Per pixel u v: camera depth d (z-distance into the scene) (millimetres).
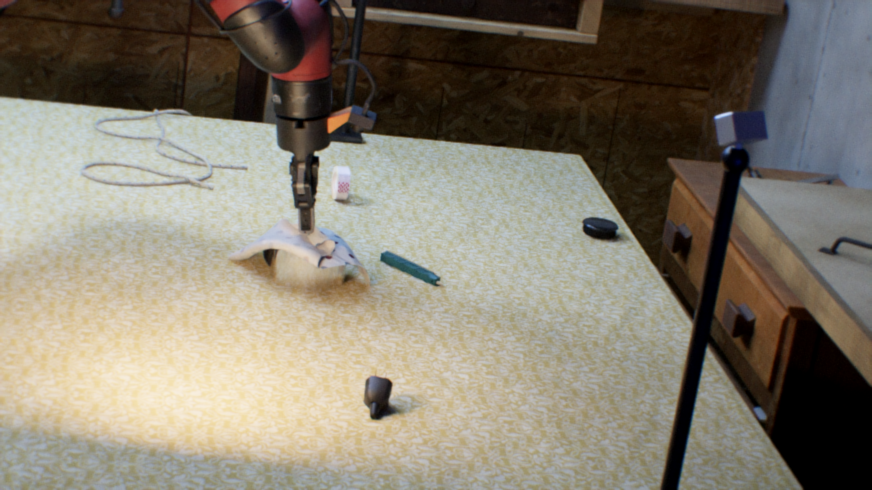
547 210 3207
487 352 2580
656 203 4456
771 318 2858
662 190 4446
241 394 2341
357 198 3124
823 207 3096
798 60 3857
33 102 3375
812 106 3759
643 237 4481
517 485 2212
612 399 2489
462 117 4321
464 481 2202
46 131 3227
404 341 2575
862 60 3530
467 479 2208
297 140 2641
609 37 4303
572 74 4333
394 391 2414
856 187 3505
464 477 2212
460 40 4260
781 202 3090
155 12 4148
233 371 2402
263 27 2456
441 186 3250
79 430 2186
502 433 2341
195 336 2490
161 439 2194
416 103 4296
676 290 3460
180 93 4217
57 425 2190
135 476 2099
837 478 2894
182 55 4188
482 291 2798
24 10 4109
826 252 2869
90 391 2288
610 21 4290
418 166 3340
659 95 4366
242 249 2750
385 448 2255
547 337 2663
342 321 2611
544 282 2872
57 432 2173
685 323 2792
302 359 2469
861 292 2722
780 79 3951
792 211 3051
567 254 3009
